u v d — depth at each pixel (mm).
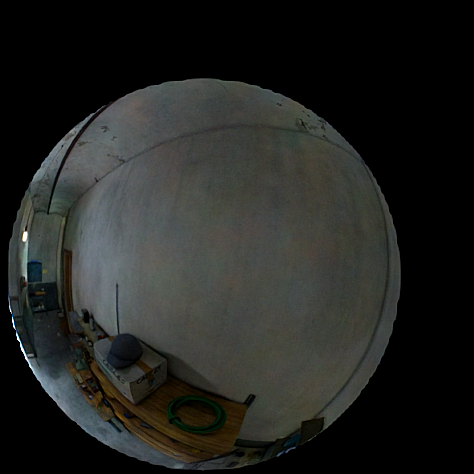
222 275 599
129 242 849
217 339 618
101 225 1060
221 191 582
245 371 562
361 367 225
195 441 284
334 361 365
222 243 594
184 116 477
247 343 560
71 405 576
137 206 819
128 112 327
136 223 819
